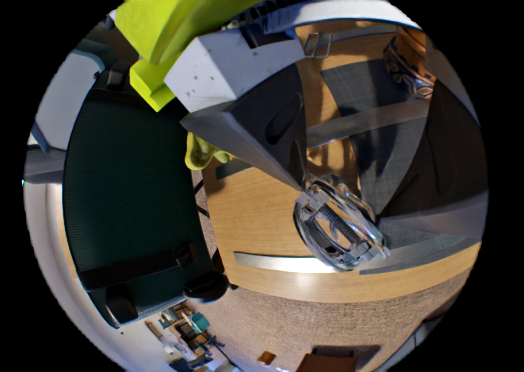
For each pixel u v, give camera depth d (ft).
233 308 3.182
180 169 0.591
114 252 0.259
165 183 0.513
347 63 0.195
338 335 1.311
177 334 4.171
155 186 0.471
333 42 0.192
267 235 0.362
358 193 0.231
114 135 0.326
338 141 0.249
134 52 0.393
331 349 1.259
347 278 0.233
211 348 5.156
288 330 2.051
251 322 2.781
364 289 0.200
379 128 0.187
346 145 0.239
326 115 0.256
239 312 3.037
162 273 0.382
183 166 0.608
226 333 3.953
